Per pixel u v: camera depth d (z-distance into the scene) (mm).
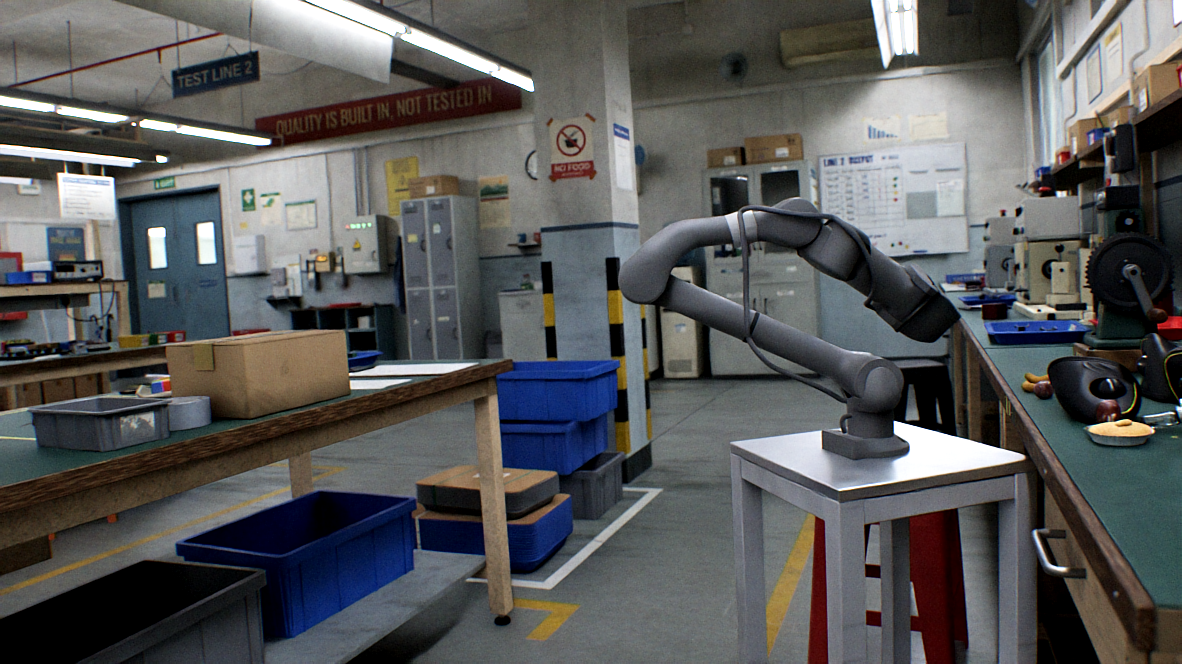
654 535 3032
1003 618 1080
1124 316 1406
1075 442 916
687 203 7532
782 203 1121
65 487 1071
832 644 1008
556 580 2625
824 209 7089
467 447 4841
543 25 3789
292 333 1651
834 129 7023
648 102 7550
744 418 5254
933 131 6737
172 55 7918
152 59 7990
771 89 7148
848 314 7097
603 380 3384
